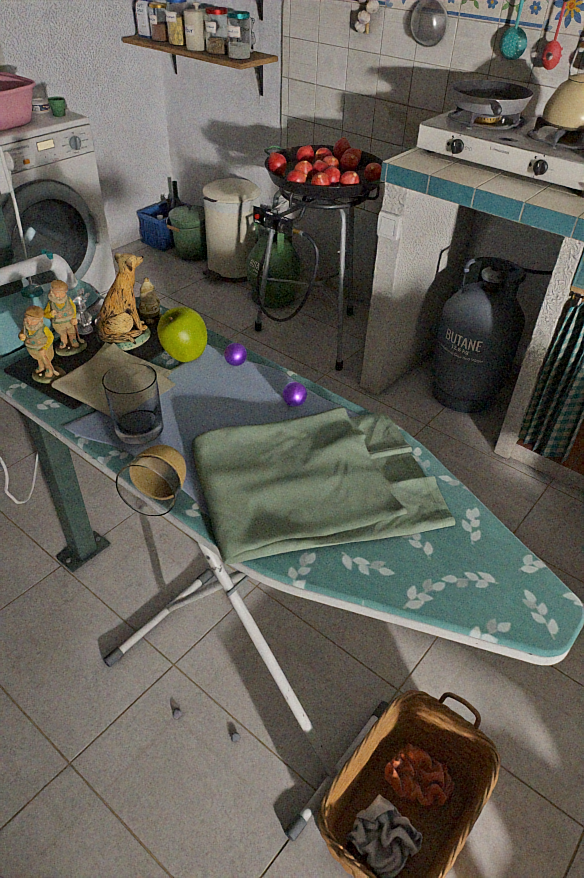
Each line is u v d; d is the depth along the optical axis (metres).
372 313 2.404
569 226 1.754
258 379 1.162
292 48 2.720
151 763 1.509
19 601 1.830
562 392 2.089
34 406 1.086
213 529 0.879
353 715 1.609
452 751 1.465
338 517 0.906
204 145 3.351
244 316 3.047
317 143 2.880
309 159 2.493
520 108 1.960
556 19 2.056
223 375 1.168
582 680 1.698
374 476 0.968
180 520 0.918
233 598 1.325
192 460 0.997
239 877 1.342
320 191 2.266
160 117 3.401
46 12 2.720
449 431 2.453
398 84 2.501
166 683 1.658
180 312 1.147
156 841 1.388
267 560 0.856
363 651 1.744
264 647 1.365
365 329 2.991
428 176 1.947
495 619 0.798
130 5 2.996
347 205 2.367
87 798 1.448
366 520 0.900
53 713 1.591
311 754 1.535
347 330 2.980
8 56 2.681
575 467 2.217
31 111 2.367
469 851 1.391
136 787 1.468
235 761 1.518
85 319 1.236
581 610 0.811
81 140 2.483
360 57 2.545
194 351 1.162
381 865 1.316
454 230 2.473
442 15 2.272
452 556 0.870
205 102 3.197
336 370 2.735
